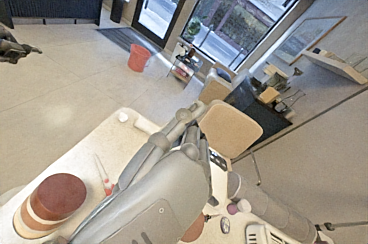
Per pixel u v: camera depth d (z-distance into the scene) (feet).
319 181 2.893
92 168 1.251
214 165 1.582
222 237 1.424
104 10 10.711
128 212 0.227
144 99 6.168
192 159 0.295
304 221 1.848
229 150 3.614
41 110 3.745
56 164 1.143
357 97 3.168
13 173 2.733
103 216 0.227
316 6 7.092
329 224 2.026
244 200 1.541
